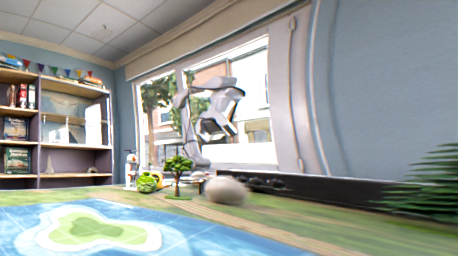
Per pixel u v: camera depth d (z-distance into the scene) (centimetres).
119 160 291.0
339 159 113.6
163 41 195.4
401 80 108.6
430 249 25.6
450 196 31.9
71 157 257.3
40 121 205.9
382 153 108.6
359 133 111.4
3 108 194.2
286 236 22.0
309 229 25.6
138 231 23.3
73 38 238.9
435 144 104.1
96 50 262.9
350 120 112.9
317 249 20.0
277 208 35.0
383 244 24.6
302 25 129.4
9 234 24.1
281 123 127.0
